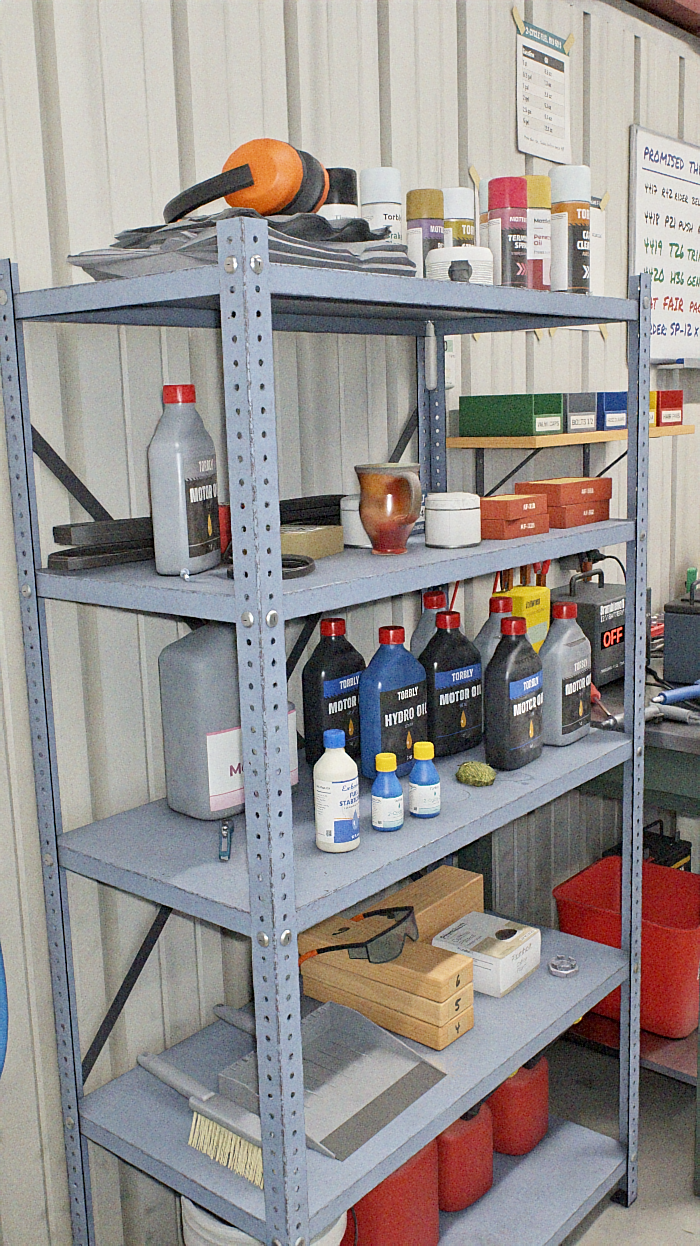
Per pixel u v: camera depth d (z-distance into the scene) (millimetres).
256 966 1316
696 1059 2182
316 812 1485
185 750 1604
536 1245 1856
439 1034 1733
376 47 1944
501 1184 2003
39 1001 1601
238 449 1205
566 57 2388
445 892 2085
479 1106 1922
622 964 1988
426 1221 1817
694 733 1955
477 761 1840
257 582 1217
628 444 1885
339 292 1277
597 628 2228
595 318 1883
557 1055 2573
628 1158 2064
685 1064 2167
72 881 1624
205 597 1279
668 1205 2086
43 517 1532
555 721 1892
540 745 1846
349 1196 1447
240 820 1609
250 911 1308
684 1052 2206
